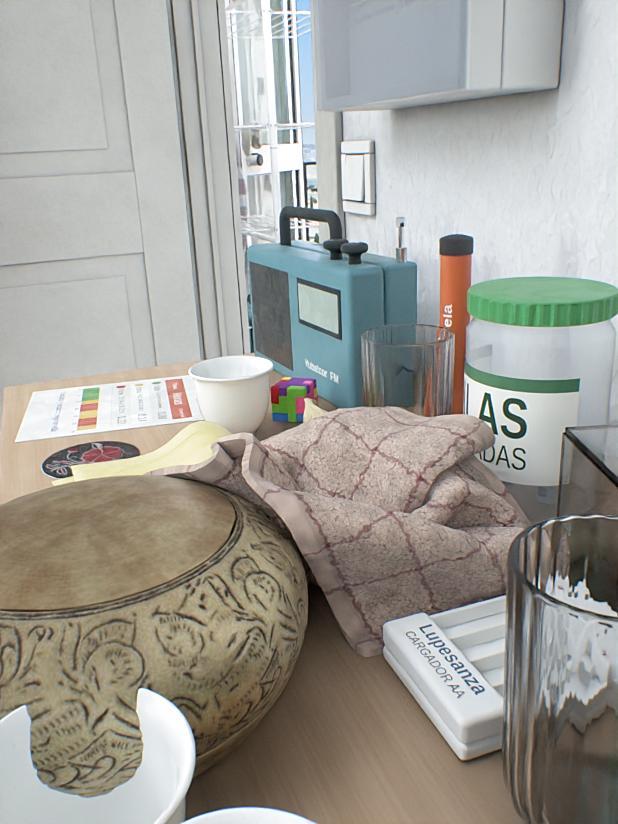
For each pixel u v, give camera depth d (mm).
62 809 254
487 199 655
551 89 556
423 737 306
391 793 281
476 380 464
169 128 1696
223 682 264
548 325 426
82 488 340
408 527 351
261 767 295
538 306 423
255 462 355
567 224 563
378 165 842
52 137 1614
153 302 1798
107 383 800
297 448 438
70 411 715
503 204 634
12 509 326
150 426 668
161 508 315
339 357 664
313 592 409
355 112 877
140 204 1721
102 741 246
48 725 243
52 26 1553
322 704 327
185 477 376
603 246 531
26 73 1560
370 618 371
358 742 305
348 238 954
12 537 297
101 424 677
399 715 319
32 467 592
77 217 1679
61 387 793
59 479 544
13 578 274
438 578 368
